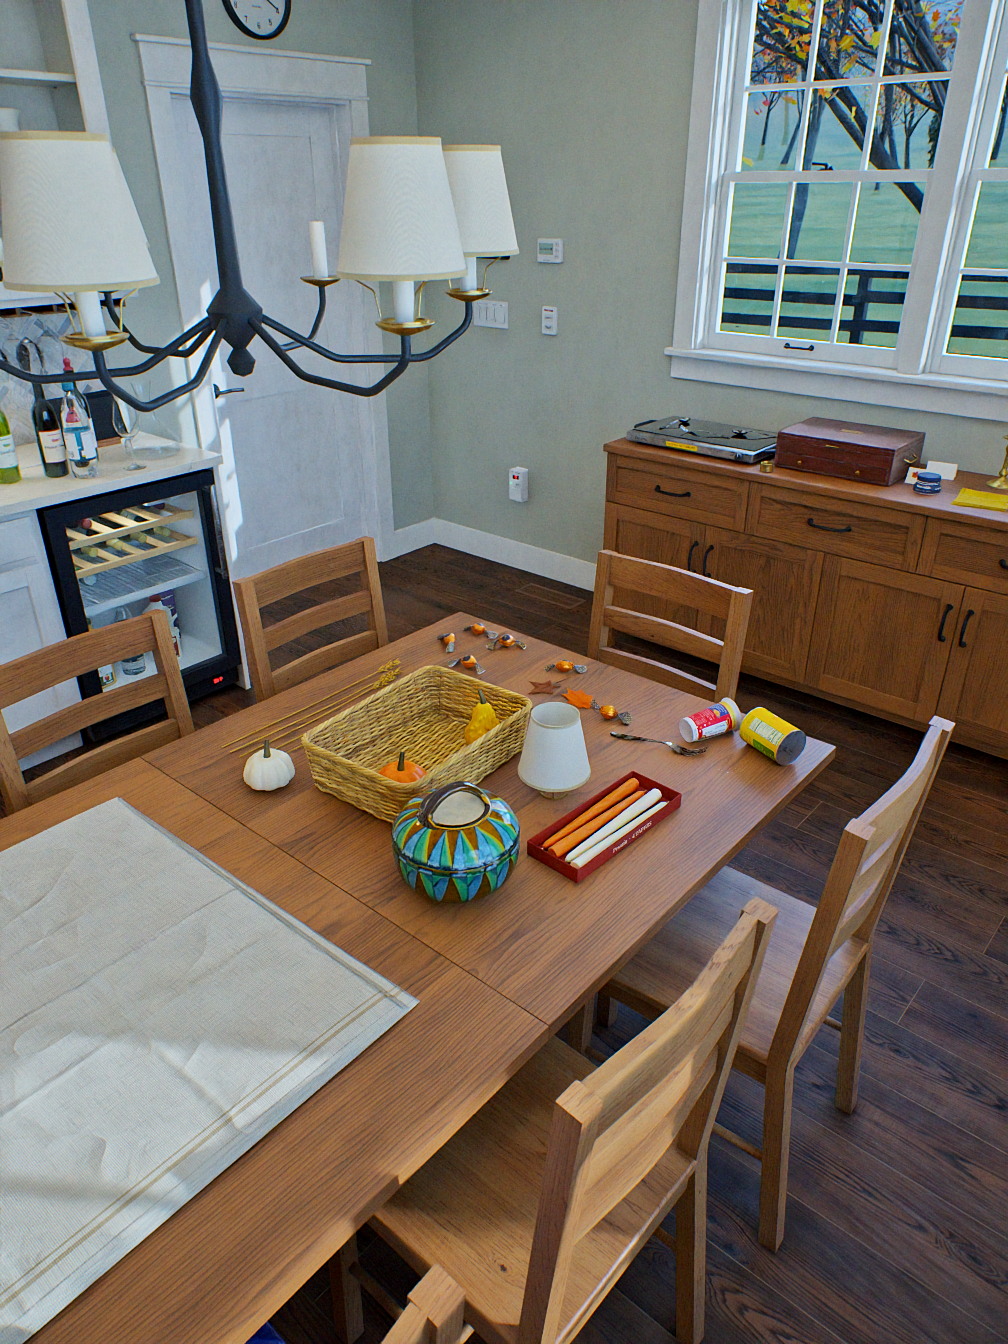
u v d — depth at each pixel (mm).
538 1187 1391
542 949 1392
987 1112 2023
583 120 3749
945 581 2974
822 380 3474
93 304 881
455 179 1148
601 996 2197
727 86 3389
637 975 1755
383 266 907
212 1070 1192
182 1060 1209
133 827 1643
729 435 3517
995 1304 1685
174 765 1831
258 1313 956
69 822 1648
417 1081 1191
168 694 2069
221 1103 1147
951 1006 2277
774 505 3268
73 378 1138
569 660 2222
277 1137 1124
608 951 1388
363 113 4032
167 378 3734
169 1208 1037
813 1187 1873
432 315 4618
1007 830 2883
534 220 4054
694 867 1556
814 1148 1947
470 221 1160
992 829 2888
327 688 2104
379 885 1519
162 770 1816
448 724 1953
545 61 3768
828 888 1389
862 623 3210
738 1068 1656
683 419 3718
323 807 1707
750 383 3658
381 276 908
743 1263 1745
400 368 1011
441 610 4355
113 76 3269
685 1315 1591
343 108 3995
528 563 4761
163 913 1448
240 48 3533
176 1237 1020
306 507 4590
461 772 1698
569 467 4396
